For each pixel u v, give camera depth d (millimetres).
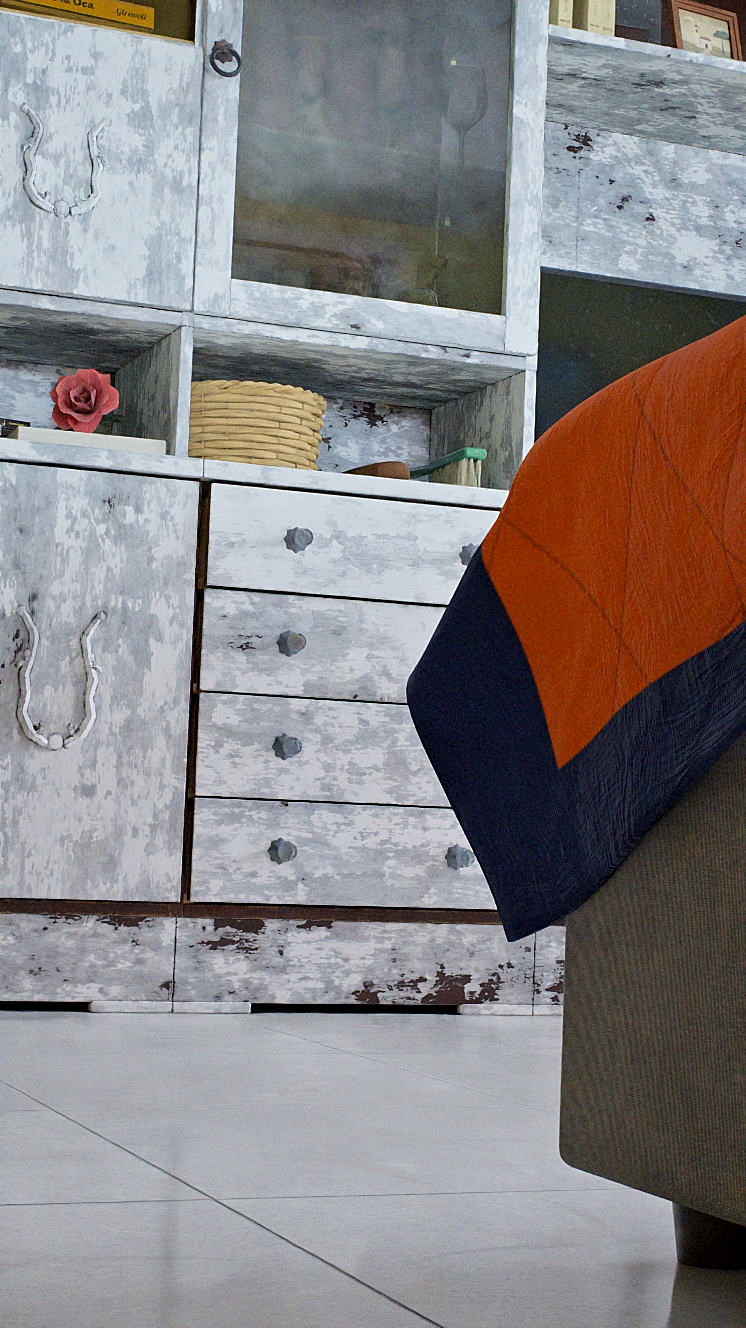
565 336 3359
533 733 1341
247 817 2923
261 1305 1139
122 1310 1115
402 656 3020
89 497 2867
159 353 3126
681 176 3751
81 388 3000
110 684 2863
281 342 3106
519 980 3080
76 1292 1153
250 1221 1382
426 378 3311
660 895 1229
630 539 1265
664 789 1187
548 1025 2932
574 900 1295
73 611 2850
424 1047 2560
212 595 2922
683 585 1205
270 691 2945
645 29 3512
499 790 1351
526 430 3220
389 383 3359
